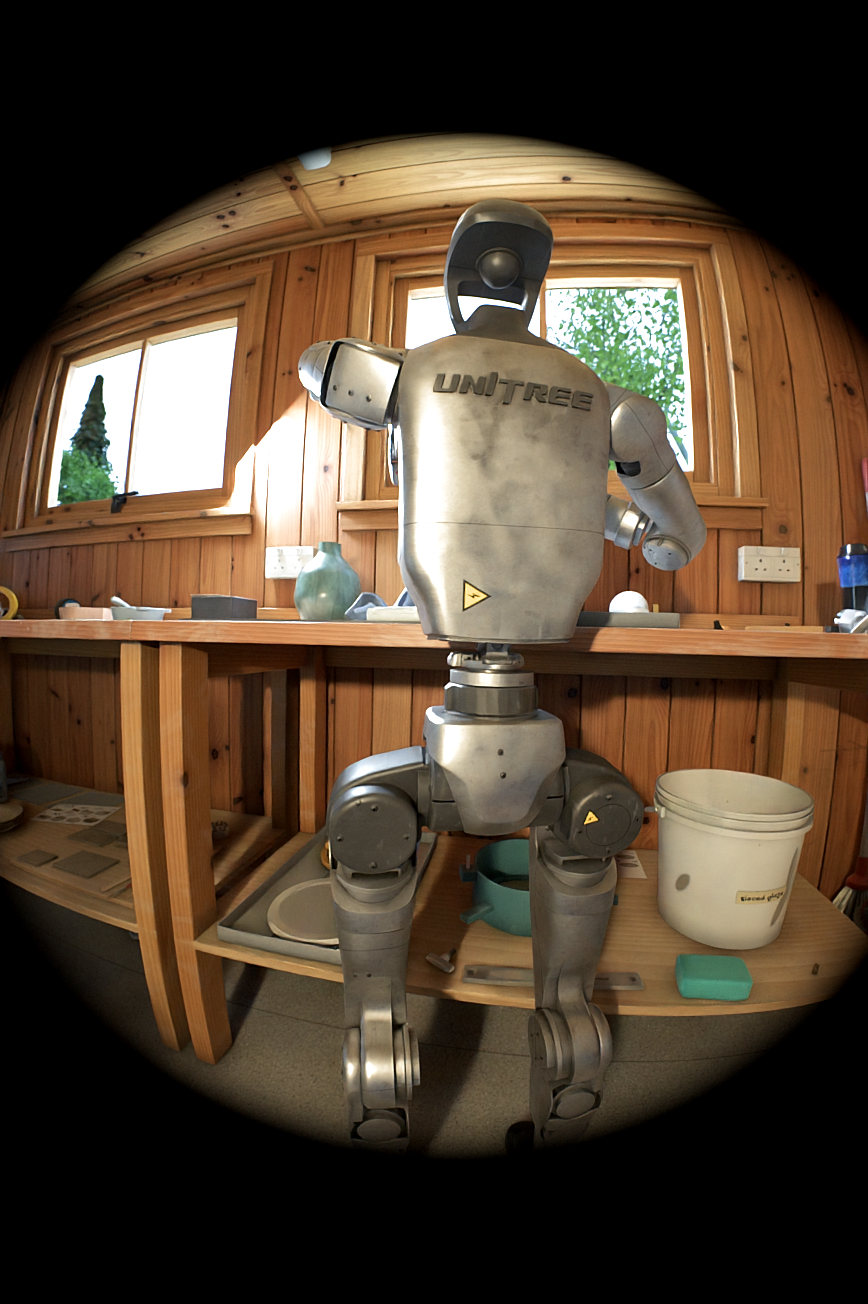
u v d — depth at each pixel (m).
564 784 0.444
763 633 0.531
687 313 1.152
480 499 0.387
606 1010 0.604
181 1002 0.764
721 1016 0.863
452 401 0.379
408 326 1.297
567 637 0.413
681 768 1.131
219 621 0.647
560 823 0.466
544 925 0.499
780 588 1.085
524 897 0.779
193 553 1.342
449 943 0.756
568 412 0.395
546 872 0.495
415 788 0.432
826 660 0.858
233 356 1.372
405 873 0.466
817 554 1.068
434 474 0.382
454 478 0.383
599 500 0.410
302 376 0.537
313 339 1.274
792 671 0.986
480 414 0.382
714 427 1.126
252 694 1.315
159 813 0.755
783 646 0.527
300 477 1.283
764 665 1.058
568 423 0.395
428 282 1.267
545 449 0.392
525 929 0.779
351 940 0.441
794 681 0.976
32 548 1.445
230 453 1.346
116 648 1.348
